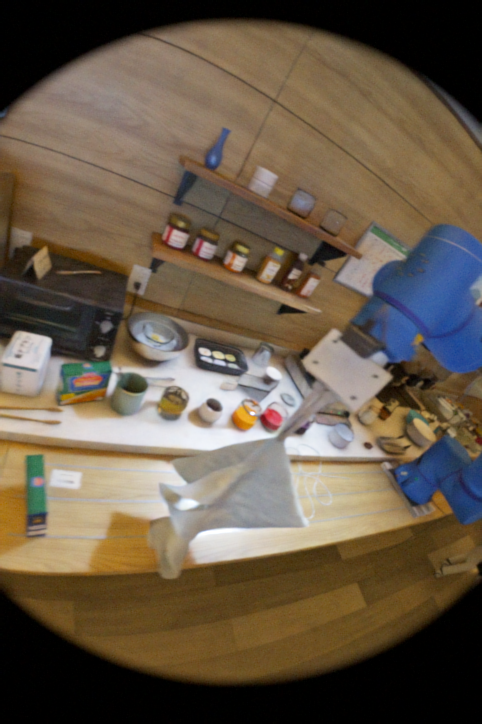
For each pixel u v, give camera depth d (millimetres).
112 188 931
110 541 622
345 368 423
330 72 836
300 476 1058
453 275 351
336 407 1355
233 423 1041
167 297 1246
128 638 992
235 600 1304
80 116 772
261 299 1370
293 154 996
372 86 883
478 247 339
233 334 1443
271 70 807
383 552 1921
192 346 1300
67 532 592
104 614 1029
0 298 735
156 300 1242
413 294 367
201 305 1312
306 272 1334
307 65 812
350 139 998
